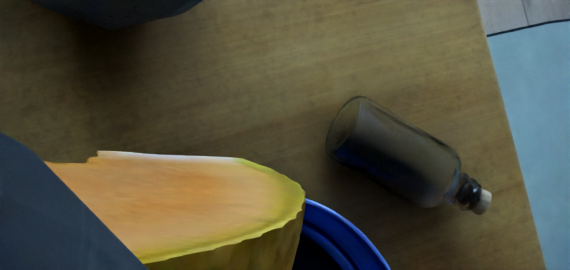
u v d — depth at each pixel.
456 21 0.541
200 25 0.481
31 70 0.446
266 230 0.096
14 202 0.063
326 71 0.506
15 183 0.065
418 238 0.516
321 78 0.504
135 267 0.065
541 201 0.896
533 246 0.544
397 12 0.527
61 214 0.066
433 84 0.531
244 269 0.091
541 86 0.909
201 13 0.482
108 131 0.457
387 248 0.508
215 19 0.485
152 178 0.120
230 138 0.481
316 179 0.497
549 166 0.904
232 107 0.483
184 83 0.475
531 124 0.901
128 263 0.065
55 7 0.366
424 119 0.526
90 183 0.110
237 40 0.488
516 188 0.544
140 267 0.066
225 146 0.479
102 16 0.358
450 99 0.534
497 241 0.535
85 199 0.100
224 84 0.483
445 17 0.539
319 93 0.503
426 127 0.526
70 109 0.451
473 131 0.537
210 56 0.481
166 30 0.474
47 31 0.451
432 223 0.520
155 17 0.360
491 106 0.544
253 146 0.485
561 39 0.921
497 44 0.893
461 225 0.527
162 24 0.474
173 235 0.088
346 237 0.478
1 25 0.443
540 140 0.903
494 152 0.541
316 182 0.496
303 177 0.494
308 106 0.499
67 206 0.067
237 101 0.484
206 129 0.476
